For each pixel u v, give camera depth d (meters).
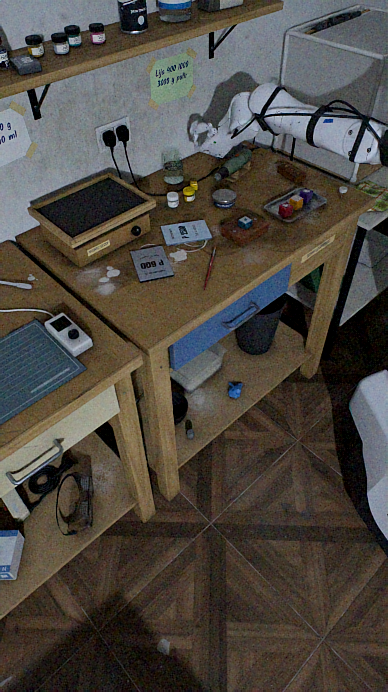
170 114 1.532
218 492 1.758
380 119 2.004
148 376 1.221
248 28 1.563
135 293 1.206
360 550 1.614
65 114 1.290
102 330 1.121
